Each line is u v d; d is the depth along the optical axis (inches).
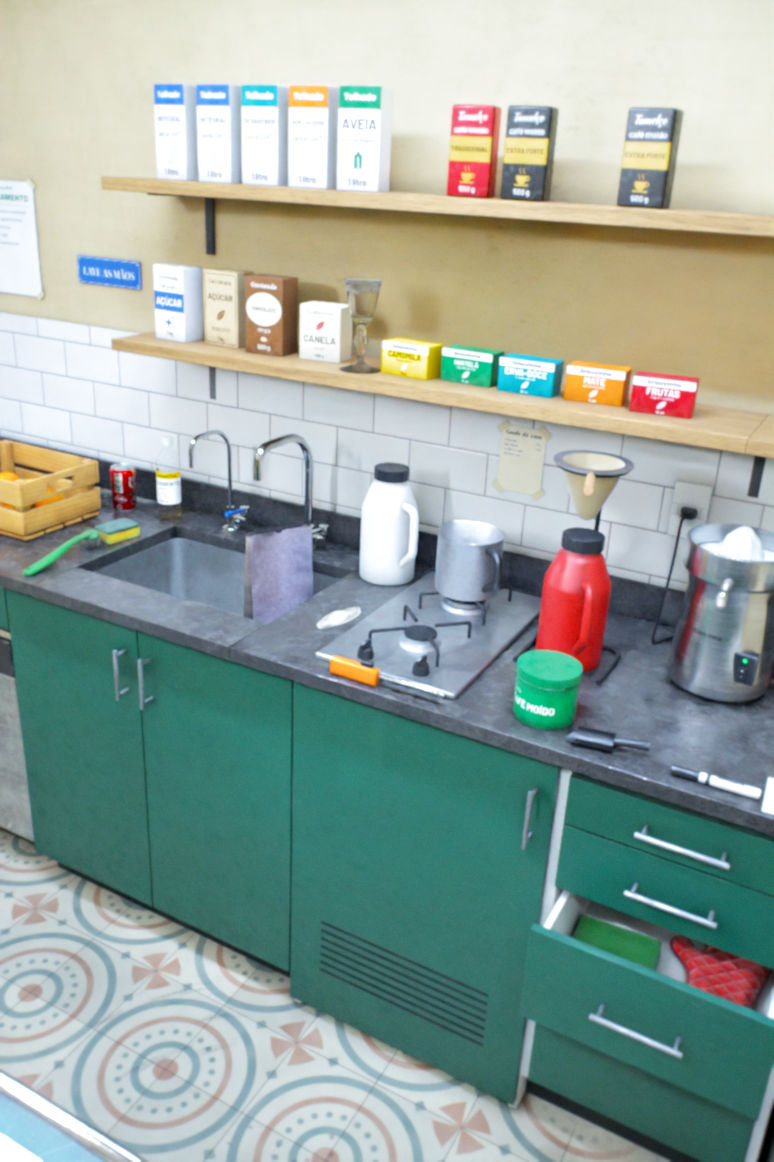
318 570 92.83
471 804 70.31
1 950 92.36
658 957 70.26
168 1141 75.18
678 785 60.85
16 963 90.97
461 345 80.75
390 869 76.27
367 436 91.98
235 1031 84.98
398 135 81.50
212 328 90.40
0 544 92.86
